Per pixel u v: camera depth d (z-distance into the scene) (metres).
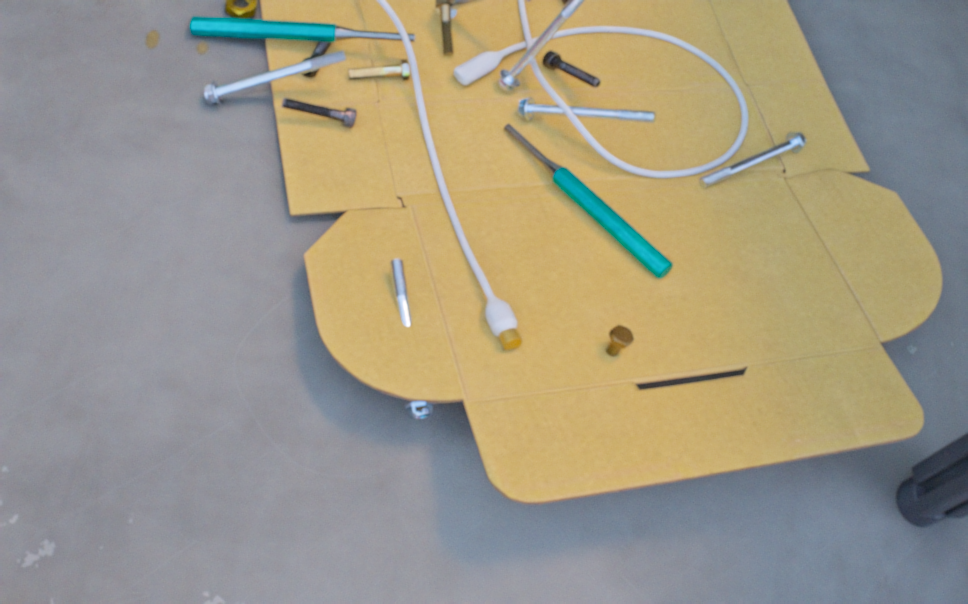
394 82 0.712
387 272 0.621
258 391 0.594
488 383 0.580
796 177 0.729
